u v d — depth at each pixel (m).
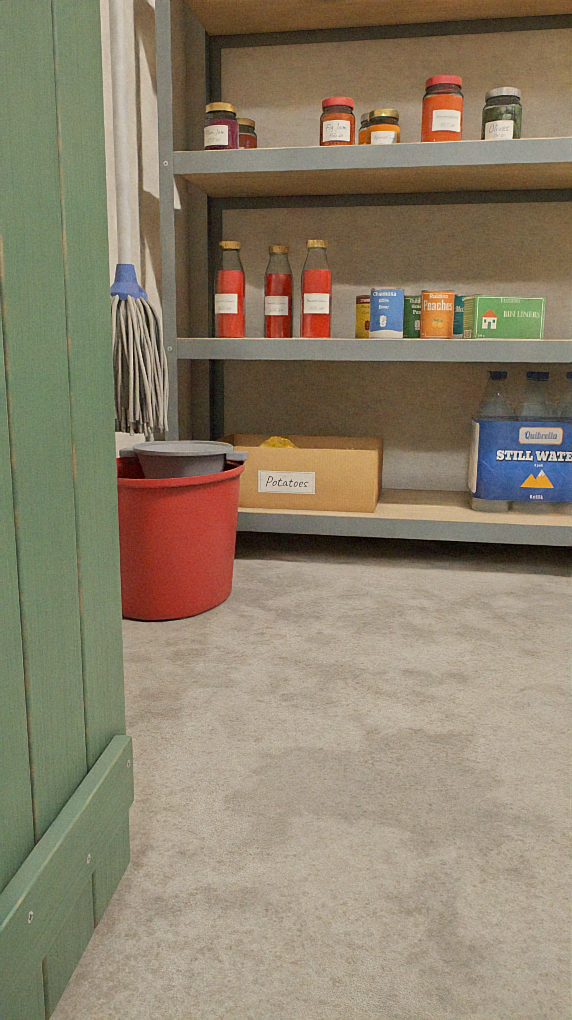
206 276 2.047
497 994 0.569
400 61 1.869
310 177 1.766
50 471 0.498
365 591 1.554
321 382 2.049
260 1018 0.546
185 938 0.621
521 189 1.869
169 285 1.667
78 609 0.552
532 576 1.674
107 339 0.592
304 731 0.968
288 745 0.932
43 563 0.492
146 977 0.581
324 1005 0.558
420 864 0.715
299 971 0.588
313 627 1.343
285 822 0.777
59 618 0.520
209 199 1.992
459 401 1.998
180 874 0.698
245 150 1.589
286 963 0.596
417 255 1.947
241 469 1.444
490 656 1.219
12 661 0.454
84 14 0.528
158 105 1.599
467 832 0.764
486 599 1.510
